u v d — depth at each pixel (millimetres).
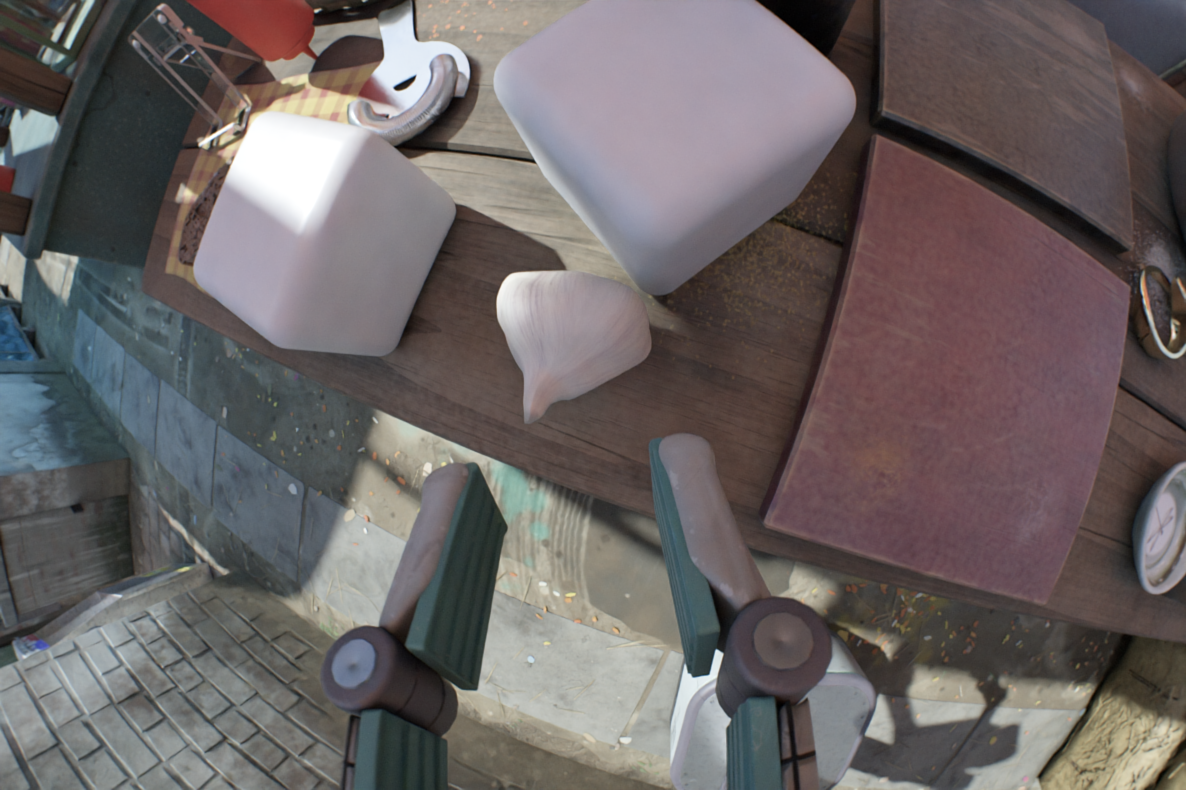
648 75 104
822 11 120
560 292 146
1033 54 130
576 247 199
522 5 201
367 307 170
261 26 166
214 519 1246
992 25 135
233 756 579
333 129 125
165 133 277
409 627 59
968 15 138
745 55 99
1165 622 125
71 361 1599
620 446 197
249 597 1115
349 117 200
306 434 1127
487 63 206
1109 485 144
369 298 168
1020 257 144
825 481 166
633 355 156
